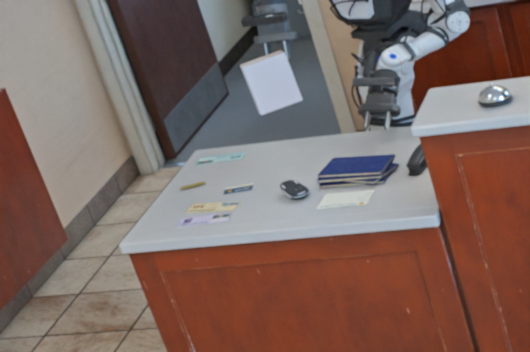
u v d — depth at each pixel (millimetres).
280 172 4279
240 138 6773
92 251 5850
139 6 6545
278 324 4066
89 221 6078
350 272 3915
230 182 4294
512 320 3864
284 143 4514
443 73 5513
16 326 5322
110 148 6384
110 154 6375
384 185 4000
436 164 3671
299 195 4015
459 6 4341
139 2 6552
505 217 3708
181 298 4105
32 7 5894
